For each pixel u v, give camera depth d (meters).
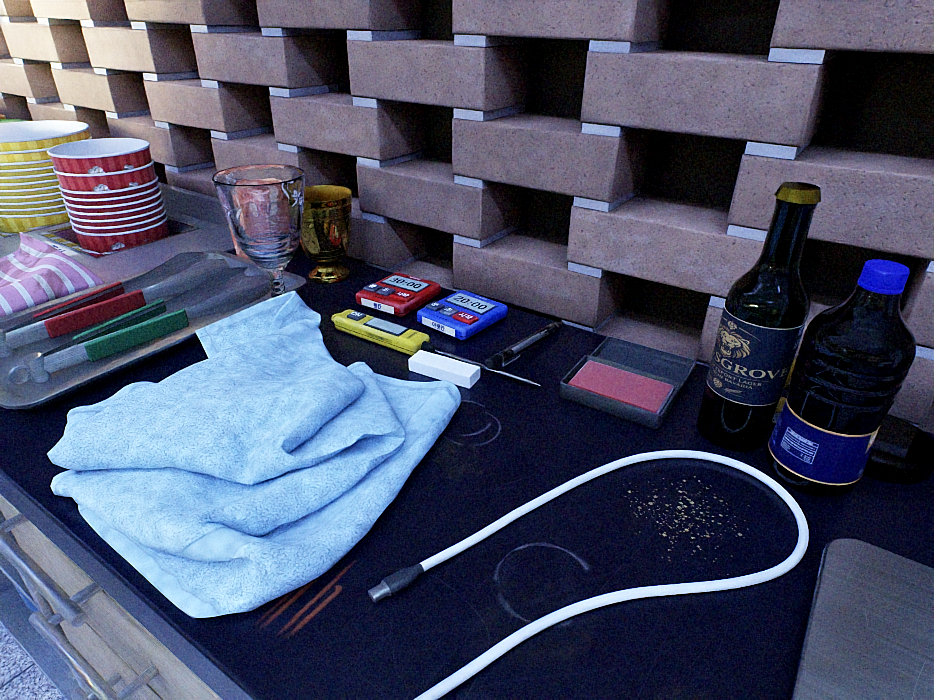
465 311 0.634
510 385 0.542
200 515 0.345
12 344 0.569
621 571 0.364
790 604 0.345
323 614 0.335
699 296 0.650
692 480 0.435
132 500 0.379
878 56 0.484
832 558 0.351
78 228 0.842
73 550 0.396
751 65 0.460
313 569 0.343
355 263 0.795
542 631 0.328
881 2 0.403
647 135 0.597
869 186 0.448
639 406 0.491
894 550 0.380
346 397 0.453
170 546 0.346
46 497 0.412
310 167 0.814
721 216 0.569
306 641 0.321
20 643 1.135
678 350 0.621
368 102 0.688
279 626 0.329
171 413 0.422
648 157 0.621
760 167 0.484
